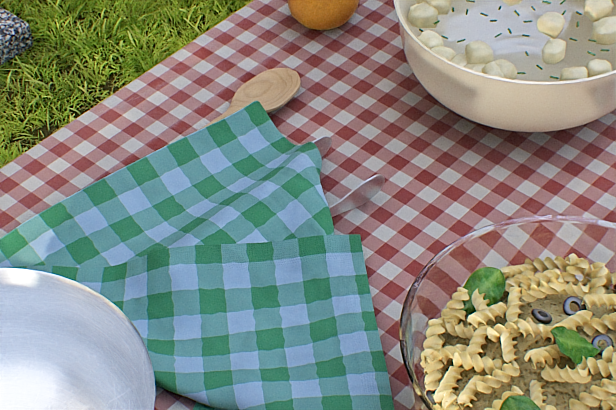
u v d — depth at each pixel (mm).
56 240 1088
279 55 1271
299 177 1100
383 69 1253
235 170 1157
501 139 1179
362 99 1222
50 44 2487
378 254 1084
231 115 1184
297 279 1055
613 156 1159
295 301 1045
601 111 1121
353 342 1002
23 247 1089
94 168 1165
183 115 1212
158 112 1217
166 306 1035
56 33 2514
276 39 1289
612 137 1177
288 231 1072
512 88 1082
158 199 1128
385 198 1130
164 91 1238
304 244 1066
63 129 1204
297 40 1287
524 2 1272
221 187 1142
